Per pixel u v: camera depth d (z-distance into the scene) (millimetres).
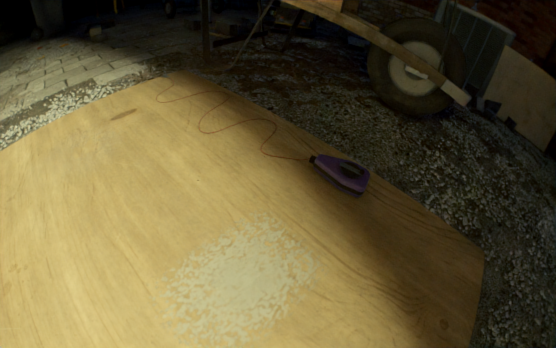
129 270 306
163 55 1015
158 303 283
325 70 1057
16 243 272
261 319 294
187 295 300
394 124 759
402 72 759
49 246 292
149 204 395
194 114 616
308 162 534
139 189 414
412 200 499
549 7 1245
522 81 1137
